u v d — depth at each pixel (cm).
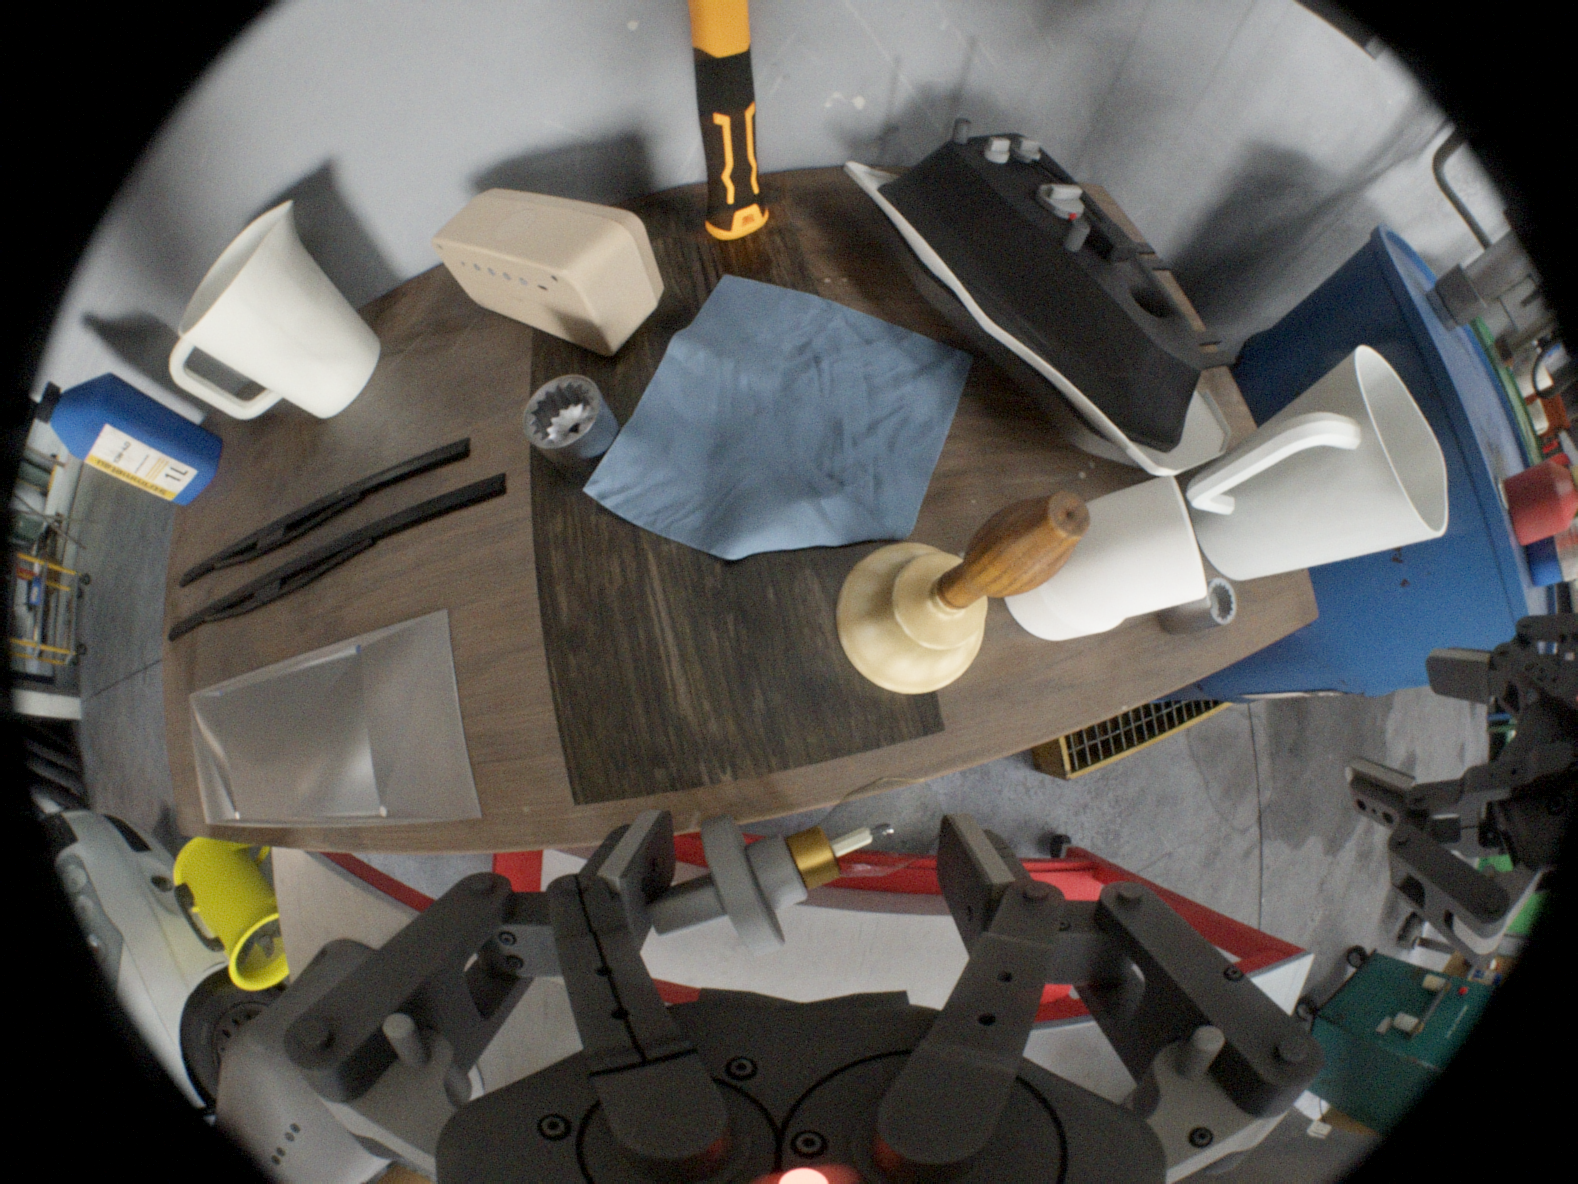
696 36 15.3
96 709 85.7
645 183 32.5
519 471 27.9
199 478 25.7
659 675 25.7
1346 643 35.8
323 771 23.3
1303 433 14.5
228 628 24.8
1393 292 18.6
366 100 13.7
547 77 19.5
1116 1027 5.5
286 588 24.7
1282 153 25.1
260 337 17.5
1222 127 25.0
